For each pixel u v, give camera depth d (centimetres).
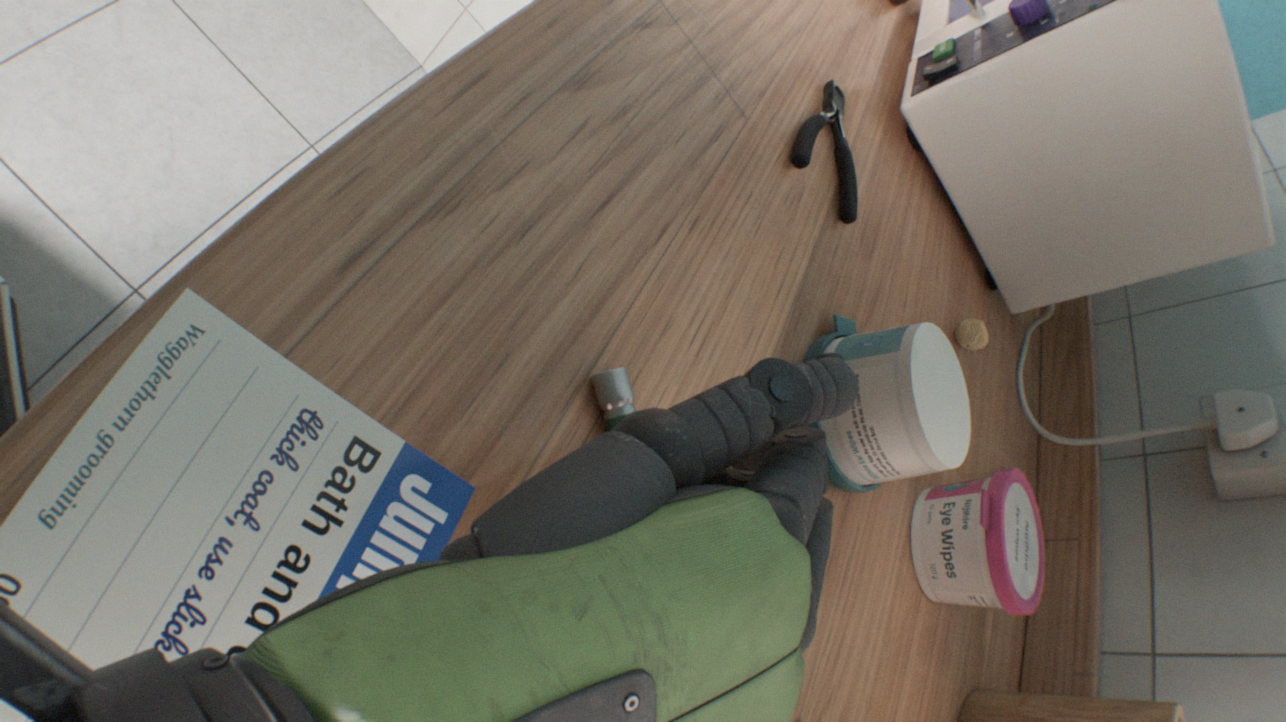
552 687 9.0
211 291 15.2
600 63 27.2
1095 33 38.0
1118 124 41.6
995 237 53.2
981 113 45.9
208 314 15.0
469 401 19.7
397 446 17.7
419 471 18.0
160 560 13.1
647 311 25.9
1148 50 37.1
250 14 103.0
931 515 36.8
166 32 92.4
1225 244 43.7
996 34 45.1
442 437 18.8
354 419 17.0
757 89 36.1
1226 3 62.0
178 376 14.2
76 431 12.5
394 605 9.0
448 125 21.2
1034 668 46.4
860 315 38.6
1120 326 65.1
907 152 51.3
